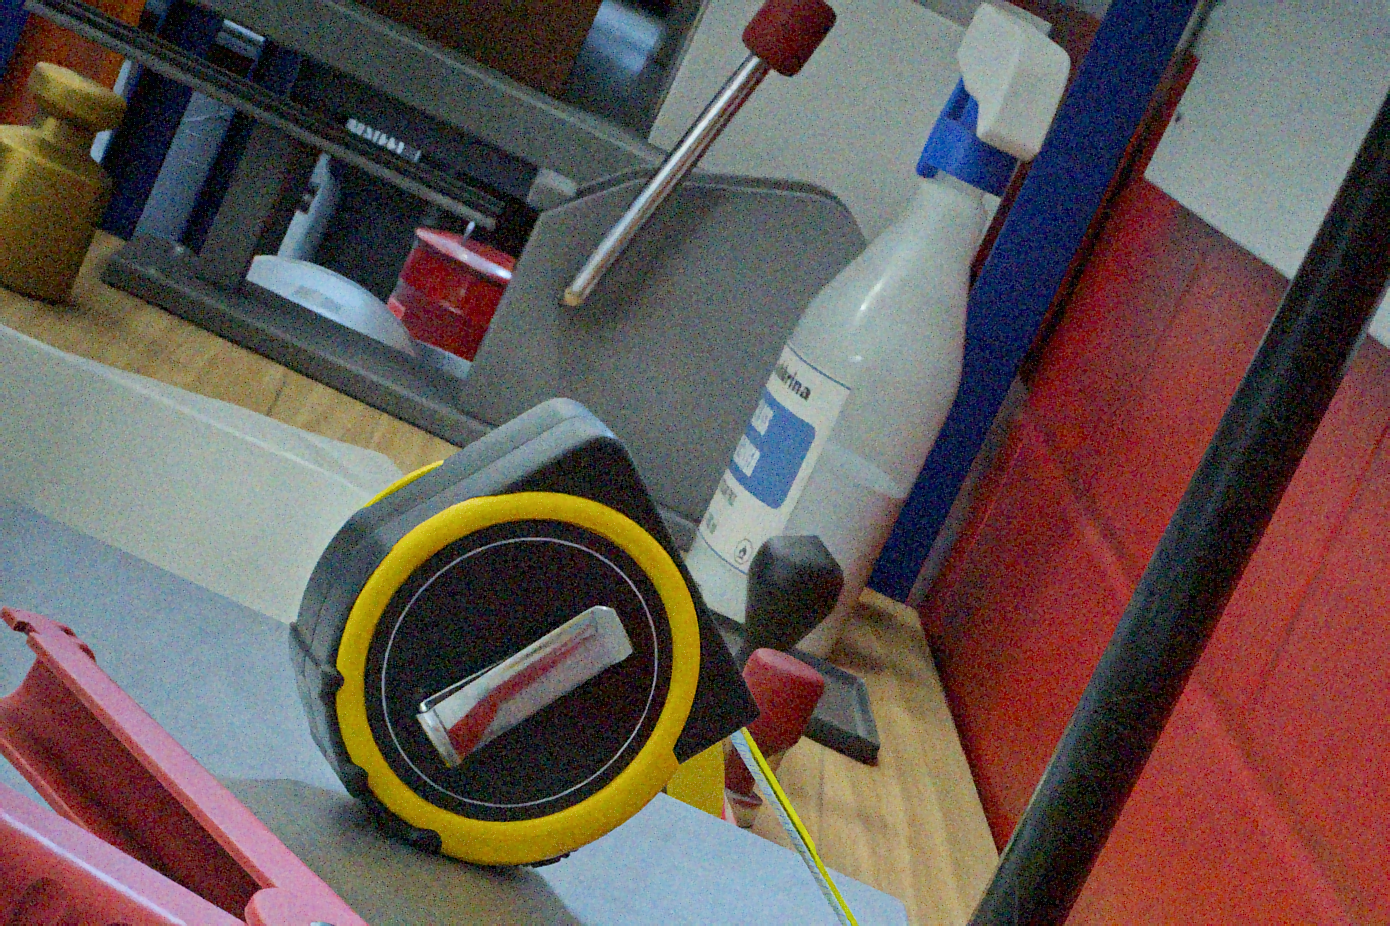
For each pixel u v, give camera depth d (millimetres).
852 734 1319
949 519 1764
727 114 1499
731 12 1702
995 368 1702
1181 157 1454
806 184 1596
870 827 1232
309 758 592
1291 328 646
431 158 7362
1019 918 671
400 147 7384
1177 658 660
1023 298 1694
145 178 2545
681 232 1531
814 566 1212
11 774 514
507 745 571
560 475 556
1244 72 1402
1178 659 660
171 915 425
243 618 657
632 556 567
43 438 1021
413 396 1529
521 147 1664
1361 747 944
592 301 1537
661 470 1558
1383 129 639
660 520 566
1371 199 640
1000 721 1423
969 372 1702
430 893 555
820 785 1256
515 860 580
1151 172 1507
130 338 1425
